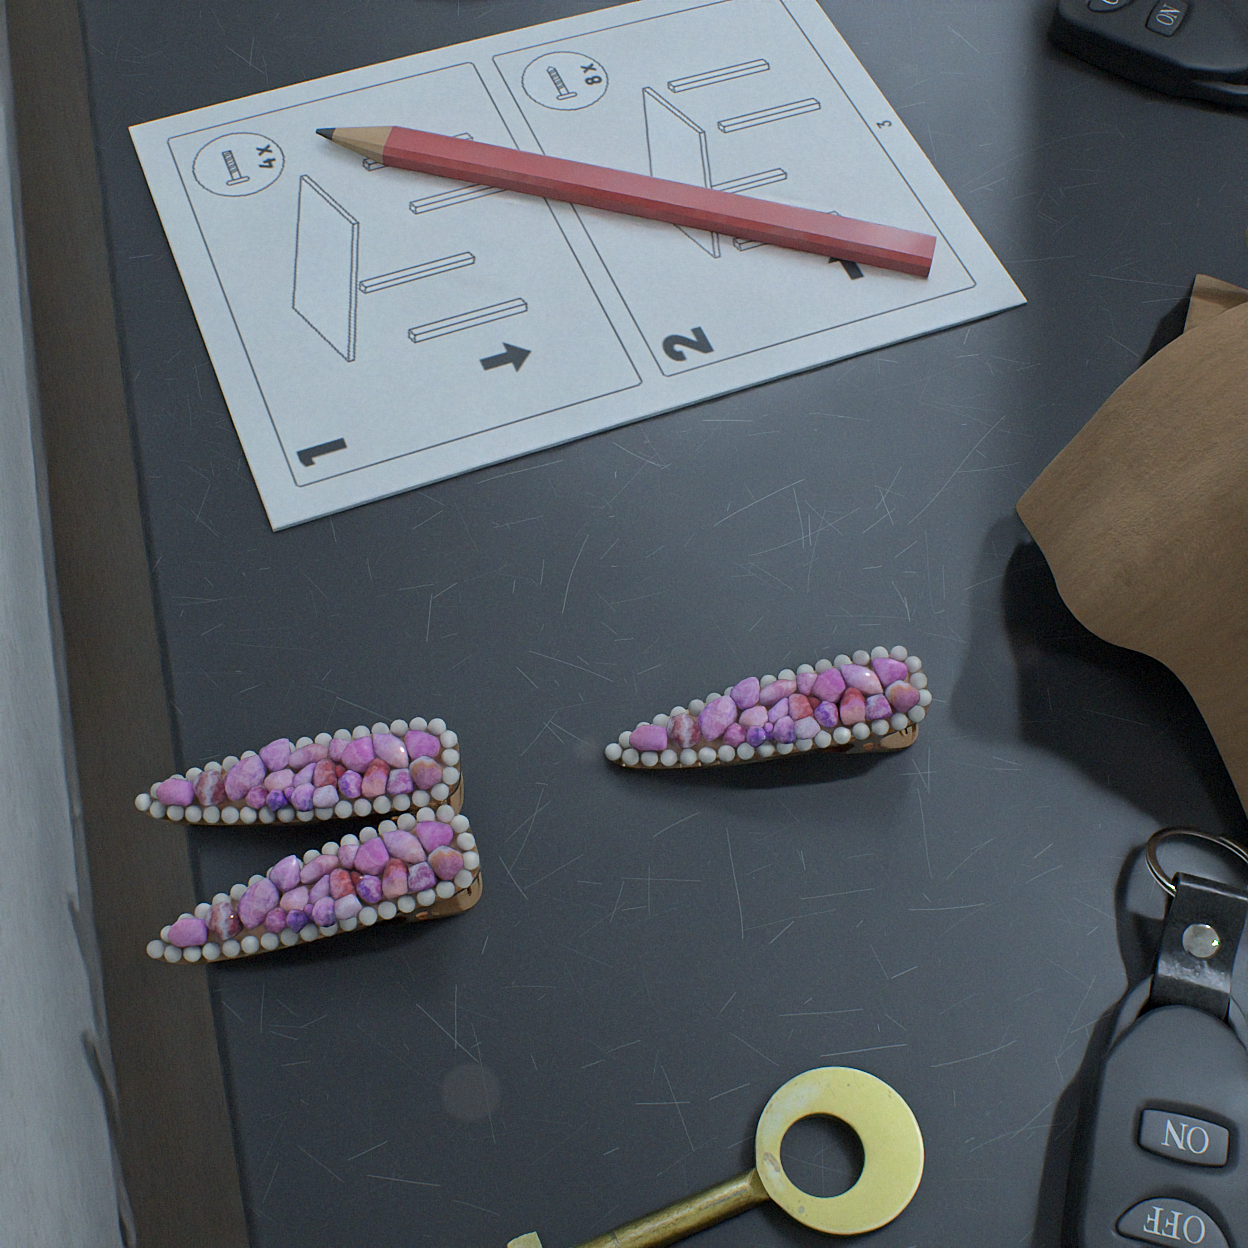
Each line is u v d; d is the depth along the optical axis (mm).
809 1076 352
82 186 800
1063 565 389
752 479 435
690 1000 365
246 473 429
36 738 403
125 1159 404
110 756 527
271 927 358
